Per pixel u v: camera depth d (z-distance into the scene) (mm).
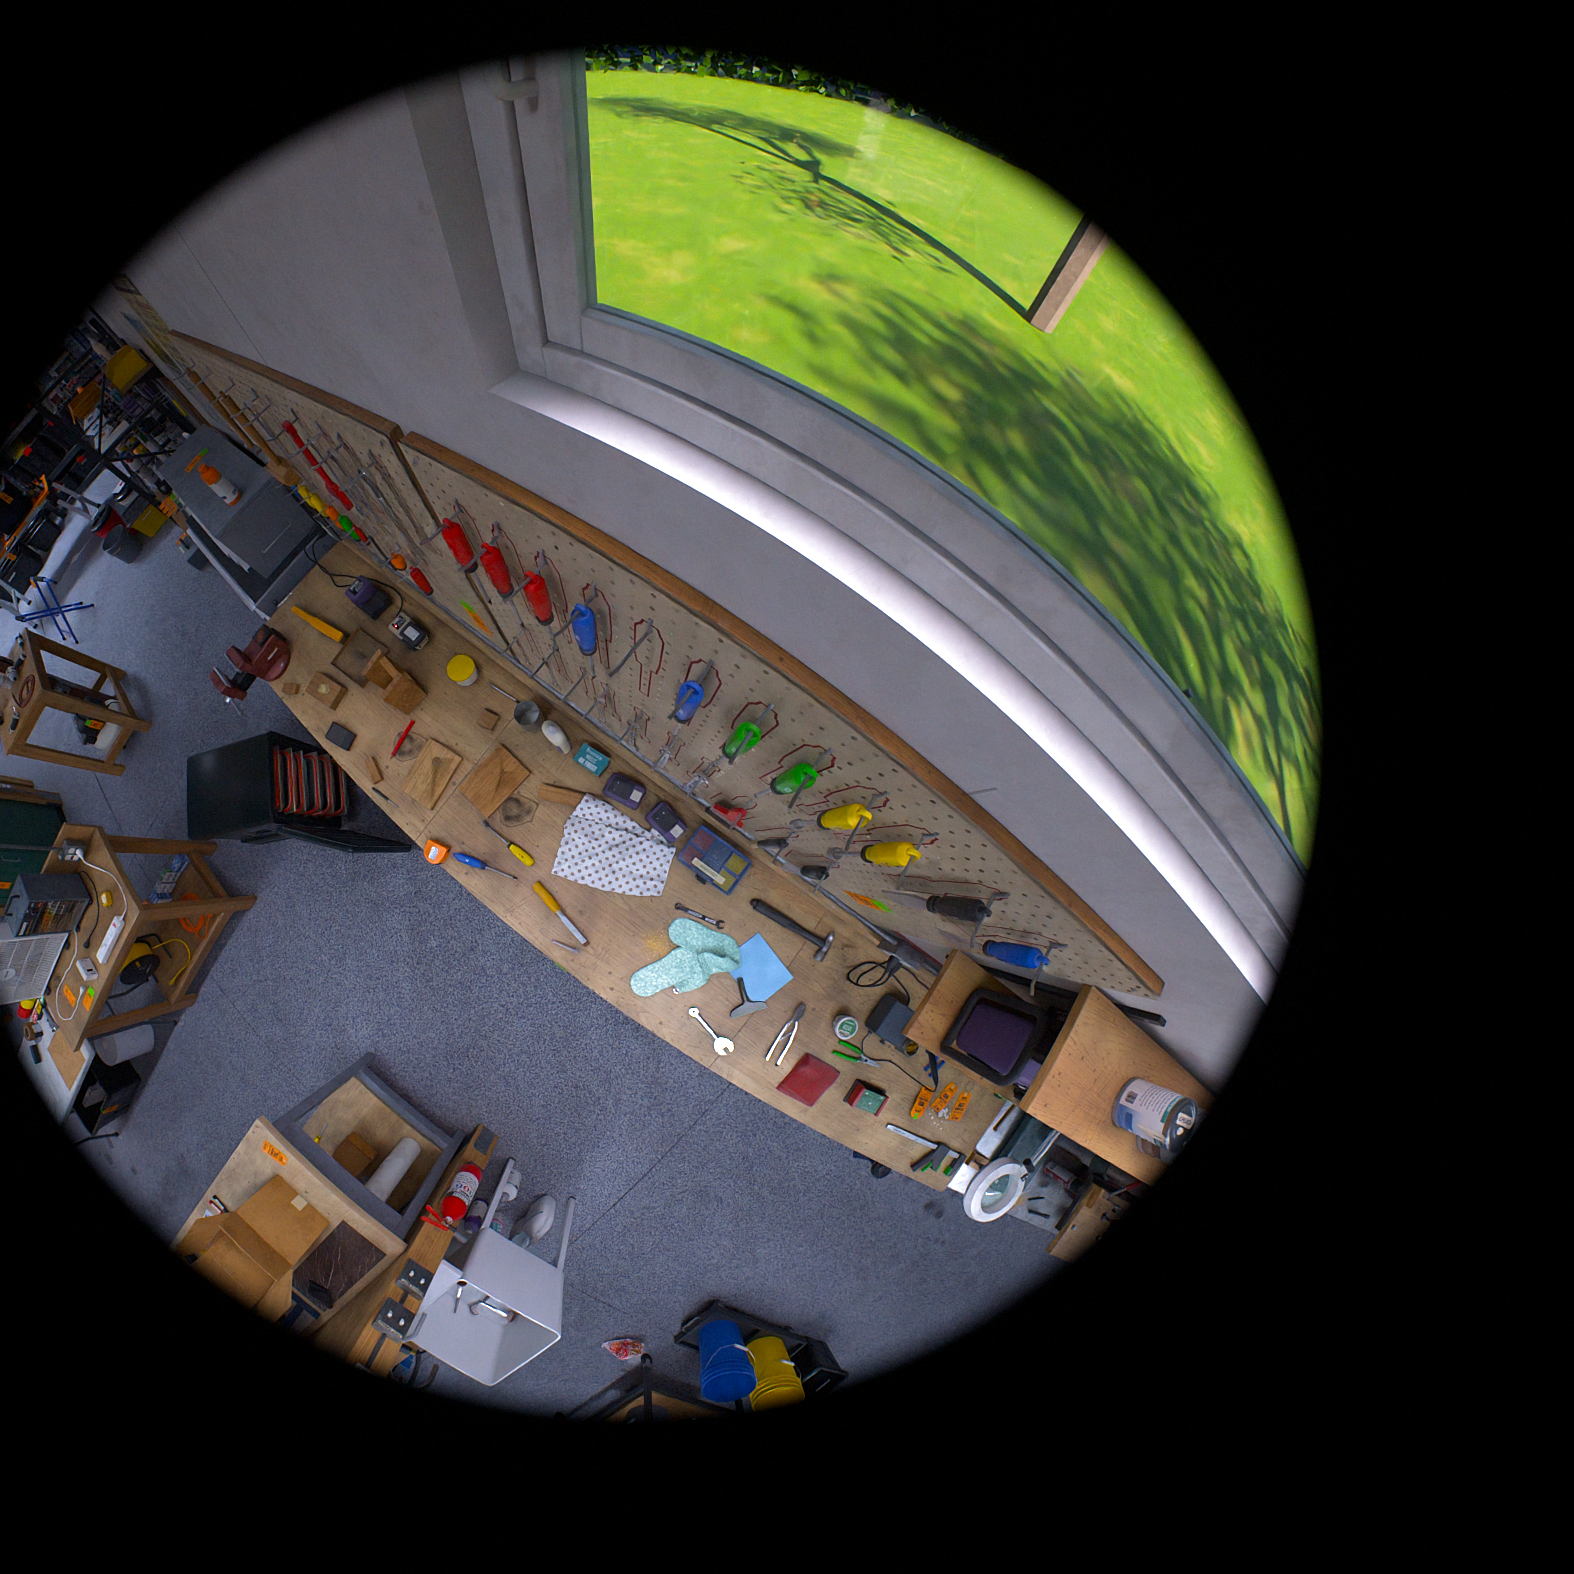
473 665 1455
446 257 207
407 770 1435
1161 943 274
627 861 1356
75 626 2635
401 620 1479
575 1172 1822
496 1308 1157
